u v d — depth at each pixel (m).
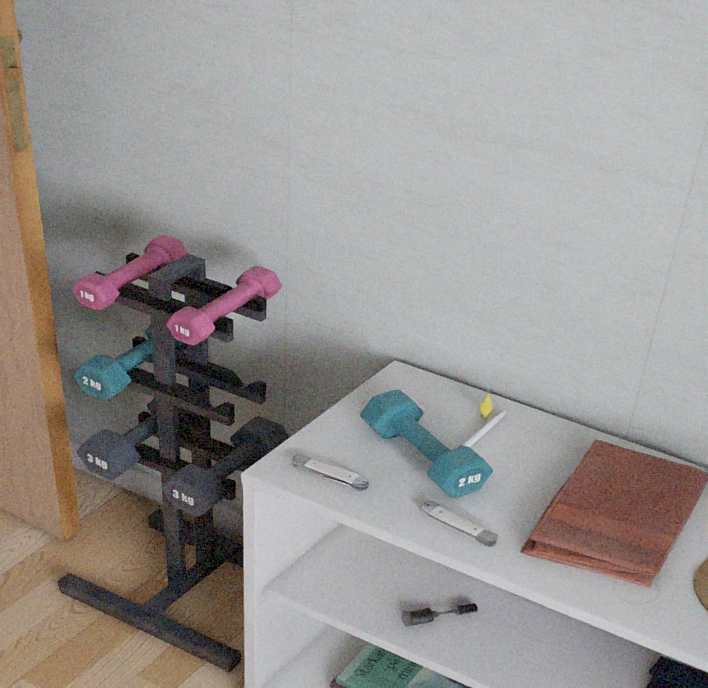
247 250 2.149
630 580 1.717
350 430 1.956
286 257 2.114
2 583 2.482
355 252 2.035
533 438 1.954
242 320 2.251
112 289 1.984
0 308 2.237
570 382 1.969
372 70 1.827
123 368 2.093
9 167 2.010
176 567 2.379
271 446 2.216
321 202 2.011
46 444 2.397
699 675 1.910
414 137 1.857
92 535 2.591
